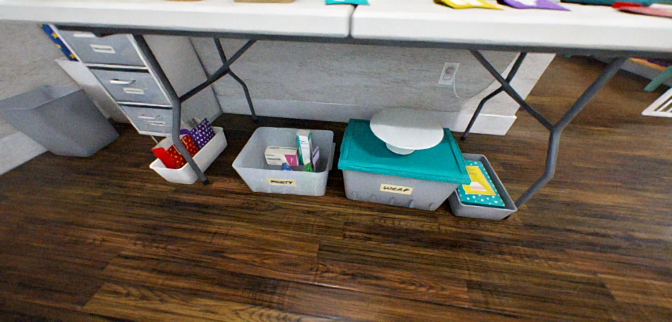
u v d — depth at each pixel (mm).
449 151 821
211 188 978
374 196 867
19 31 1048
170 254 745
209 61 1275
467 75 1139
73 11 440
